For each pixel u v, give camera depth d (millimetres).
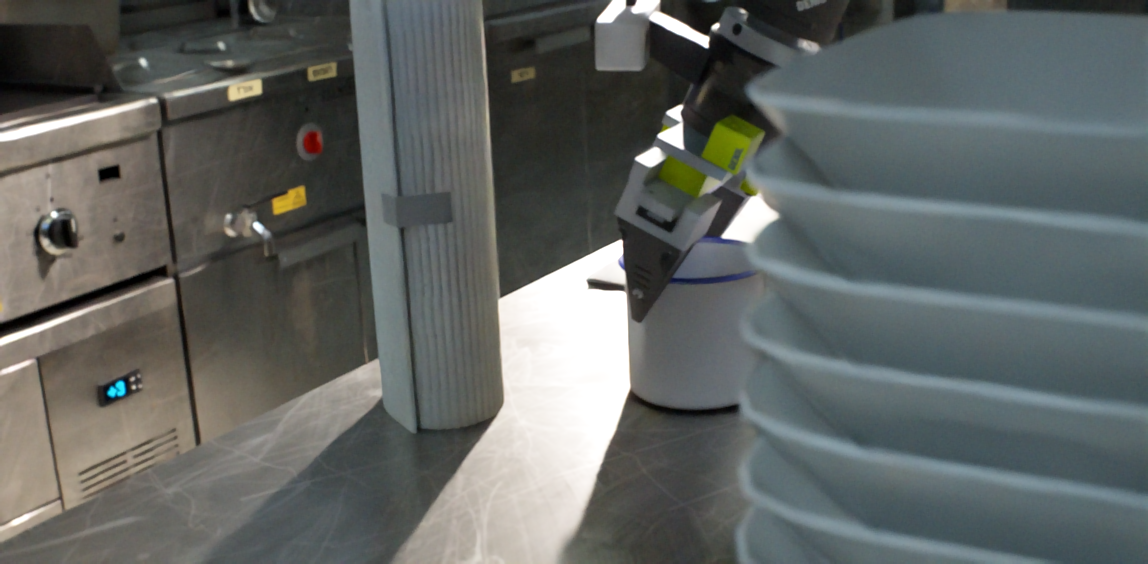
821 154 312
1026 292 295
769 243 341
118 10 2450
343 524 654
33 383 1865
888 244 302
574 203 2990
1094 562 302
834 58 374
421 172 720
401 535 641
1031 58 436
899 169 299
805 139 311
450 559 617
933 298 289
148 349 2036
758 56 710
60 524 662
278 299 2260
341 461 724
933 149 288
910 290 292
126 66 2271
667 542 623
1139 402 289
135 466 2039
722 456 710
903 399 302
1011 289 296
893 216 293
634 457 714
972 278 299
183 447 2117
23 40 2123
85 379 1942
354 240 2362
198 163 2079
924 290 310
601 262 1056
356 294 2424
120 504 682
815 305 313
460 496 679
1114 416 274
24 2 2271
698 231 697
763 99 309
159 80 2094
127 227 1977
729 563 602
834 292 303
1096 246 273
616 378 820
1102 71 425
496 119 2714
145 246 2010
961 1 770
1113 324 270
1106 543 293
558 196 2933
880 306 298
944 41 437
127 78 2121
